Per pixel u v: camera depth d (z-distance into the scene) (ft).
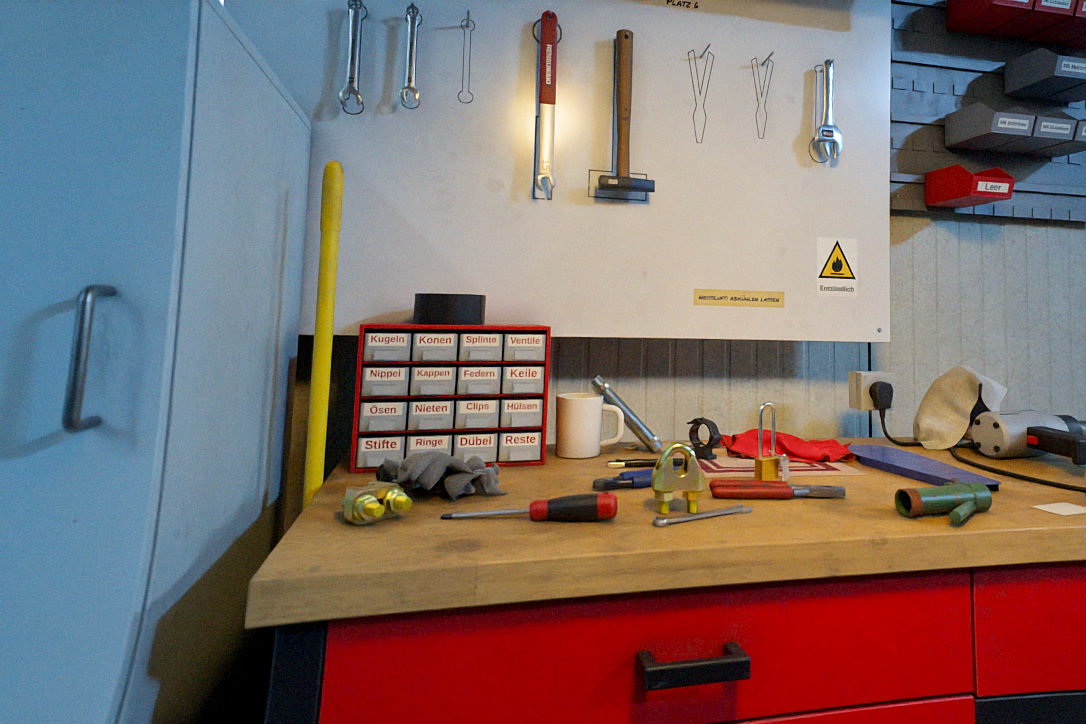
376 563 2.231
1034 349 5.826
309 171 3.981
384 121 4.104
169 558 2.249
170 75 2.186
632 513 2.824
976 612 2.783
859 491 3.296
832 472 3.662
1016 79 5.633
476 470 3.056
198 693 2.675
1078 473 3.864
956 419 4.527
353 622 2.209
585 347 4.863
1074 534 2.848
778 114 4.773
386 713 2.216
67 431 1.964
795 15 4.858
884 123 4.982
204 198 2.359
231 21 2.560
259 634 3.433
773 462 3.384
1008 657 2.804
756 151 4.711
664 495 2.809
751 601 2.548
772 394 5.199
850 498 3.162
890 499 3.169
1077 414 5.888
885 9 5.048
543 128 4.218
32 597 2.027
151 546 2.128
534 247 4.275
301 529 2.563
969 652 2.761
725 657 2.389
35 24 2.117
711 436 3.858
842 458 3.996
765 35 4.788
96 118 2.130
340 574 2.150
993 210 5.691
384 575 2.180
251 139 2.855
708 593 2.508
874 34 5.011
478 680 2.291
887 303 4.886
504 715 2.304
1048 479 3.688
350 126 4.054
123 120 2.146
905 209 5.474
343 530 2.557
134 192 2.139
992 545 2.748
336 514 2.754
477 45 4.275
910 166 5.521
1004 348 5.757
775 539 2.547
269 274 3.222
